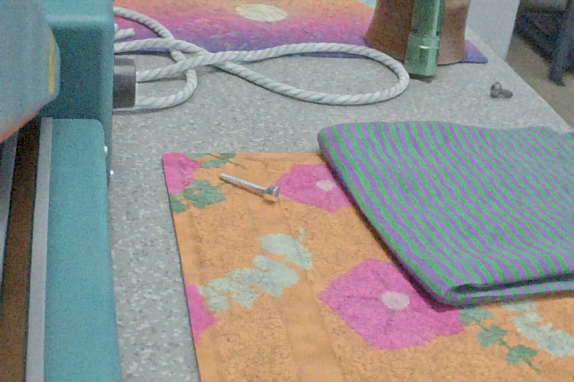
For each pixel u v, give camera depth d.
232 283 0.471
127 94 0.524
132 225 0.516
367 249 0.514
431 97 0.729
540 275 0.488
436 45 0.749
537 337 0.459
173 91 0.683
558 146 0.646
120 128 0.620
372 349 0.437
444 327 0.458
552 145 0.646
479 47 0.852
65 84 0.481
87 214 0.407
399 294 0.479
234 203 0.542
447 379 0.423
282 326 0.445
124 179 0.560
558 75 3.345
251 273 0.481
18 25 0.127
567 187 0.589
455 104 0.723
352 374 0.419
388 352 0.436
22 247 0.372
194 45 0.733
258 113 0.665
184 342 0.432
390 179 0.561
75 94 0.486
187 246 0.496
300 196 0.558
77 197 0.418
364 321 0.456
